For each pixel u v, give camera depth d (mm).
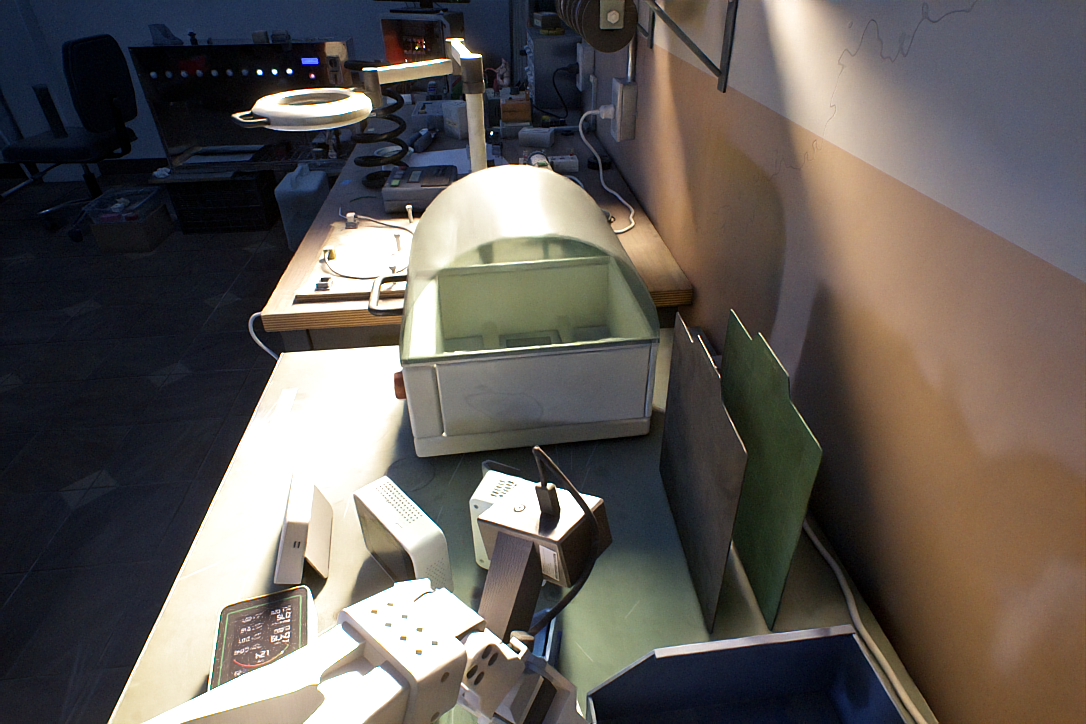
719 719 464
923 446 483
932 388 468
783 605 546
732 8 774
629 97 1289
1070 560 365
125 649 1422
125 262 3162
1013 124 383
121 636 1448
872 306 535
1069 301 354
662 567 581
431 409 664
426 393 652
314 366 869
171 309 2744
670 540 606
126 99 3388
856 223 550
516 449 719
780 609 543
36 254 3262
